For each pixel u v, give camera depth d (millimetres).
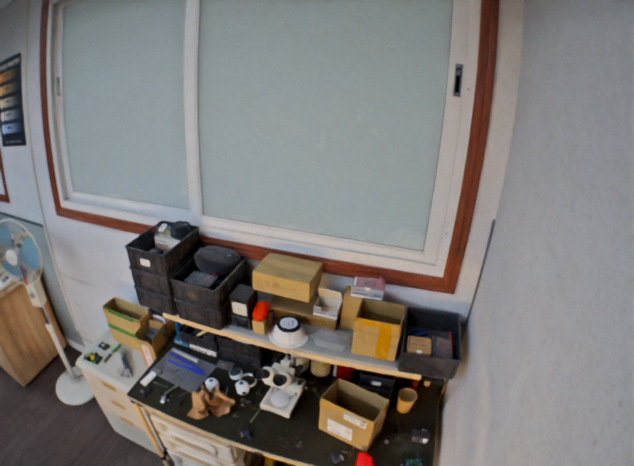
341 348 1273
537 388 551
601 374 352
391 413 1330
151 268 1278
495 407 753
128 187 1589
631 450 230
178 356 1529
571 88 556
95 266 1821
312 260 1393
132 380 1460
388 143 1182
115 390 1467
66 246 1845
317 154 1261
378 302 1271
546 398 500
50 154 1570
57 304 2179
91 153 1573
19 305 1841
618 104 379
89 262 1826
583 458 319
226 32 1145
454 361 1094
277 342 1275
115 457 1618
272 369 1249
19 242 1512
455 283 1276
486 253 1200
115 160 1547
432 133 1130
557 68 625
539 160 755
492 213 1156
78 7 1244
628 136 356
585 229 487
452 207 1188
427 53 1024
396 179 1226
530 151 830
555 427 432
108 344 1637
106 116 1459
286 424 1264
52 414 1746
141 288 1341
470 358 1147
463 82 1024
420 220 1264
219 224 1477
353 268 1361
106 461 1573
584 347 421
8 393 1750
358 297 1305
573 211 543
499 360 827
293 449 1162
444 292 1302
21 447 1416
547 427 459
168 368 1454
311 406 1353
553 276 599
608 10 360
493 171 1098
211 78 1233
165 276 1274
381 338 1189
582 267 481
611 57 381
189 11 1125
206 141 1347
